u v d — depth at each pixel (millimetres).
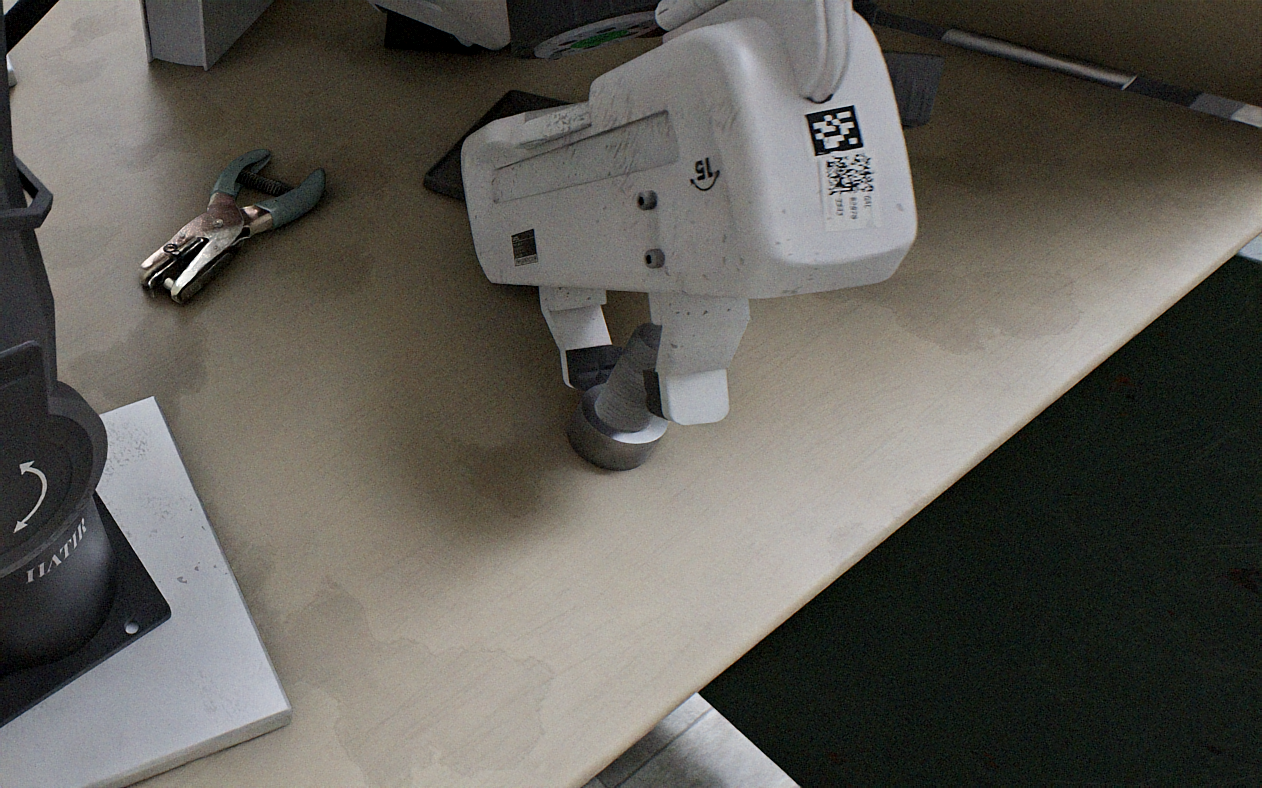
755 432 299
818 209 177
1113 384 480
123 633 269
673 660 250
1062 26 399
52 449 175
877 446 286
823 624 751
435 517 298
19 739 255
